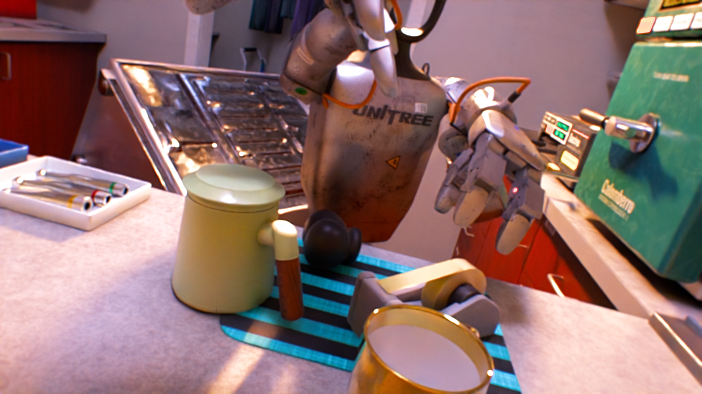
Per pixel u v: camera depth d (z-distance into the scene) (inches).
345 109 26.61
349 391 11.31
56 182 21.48
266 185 15.81
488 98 21.87
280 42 145.61
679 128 26.55
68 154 87.54
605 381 17.21
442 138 23.54
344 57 23.62
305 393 13.46
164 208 22.87
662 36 31.29
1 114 70.58
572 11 74.42
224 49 149.00
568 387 16.39
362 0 10.54
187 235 15.52
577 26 74.95
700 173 23.81
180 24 84.78
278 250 15.19
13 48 69.71
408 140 28.08
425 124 28.33
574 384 16.63
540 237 45.88
